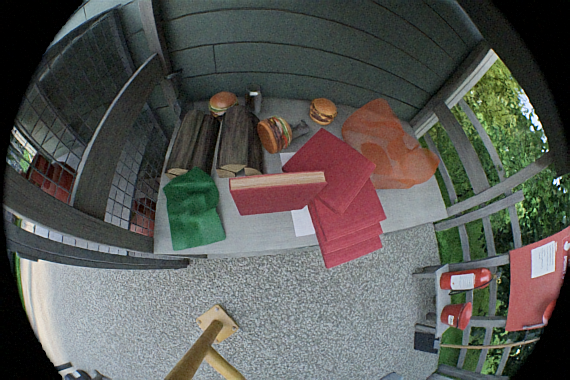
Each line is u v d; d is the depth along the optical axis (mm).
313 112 631
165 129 726
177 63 416
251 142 511
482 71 303
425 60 430
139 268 461
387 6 246
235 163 442
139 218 752
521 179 210
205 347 527
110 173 238
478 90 810
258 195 334
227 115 502
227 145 458
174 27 271
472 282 611
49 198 65
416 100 690
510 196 552
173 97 510
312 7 303
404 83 594
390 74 559
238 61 490
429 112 695
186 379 275
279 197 368
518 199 463
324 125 673
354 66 544
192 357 404
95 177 189
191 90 561
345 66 548
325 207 446
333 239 446
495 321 341
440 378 636
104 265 277
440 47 333
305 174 327
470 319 599
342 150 462
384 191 610
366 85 641
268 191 321
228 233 457
